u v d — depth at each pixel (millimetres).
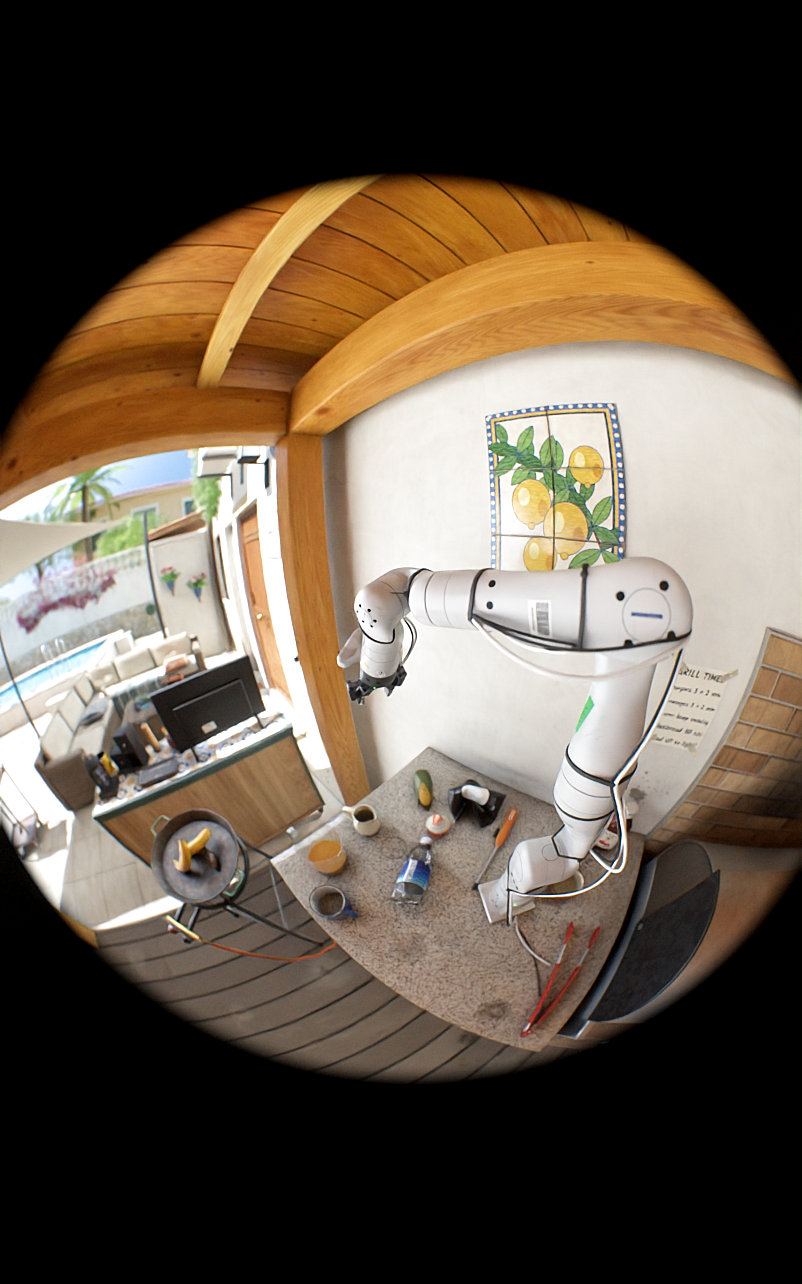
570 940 213
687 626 122
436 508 644
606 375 252
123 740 629
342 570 1007
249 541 2066
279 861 472
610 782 181
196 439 461
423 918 354
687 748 335
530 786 683
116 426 215
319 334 433
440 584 283
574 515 423
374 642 403
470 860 507
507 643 624
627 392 244
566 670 535
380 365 367
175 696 809
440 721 875
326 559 897
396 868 496
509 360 362
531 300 141
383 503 760
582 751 221
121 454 294
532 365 338
